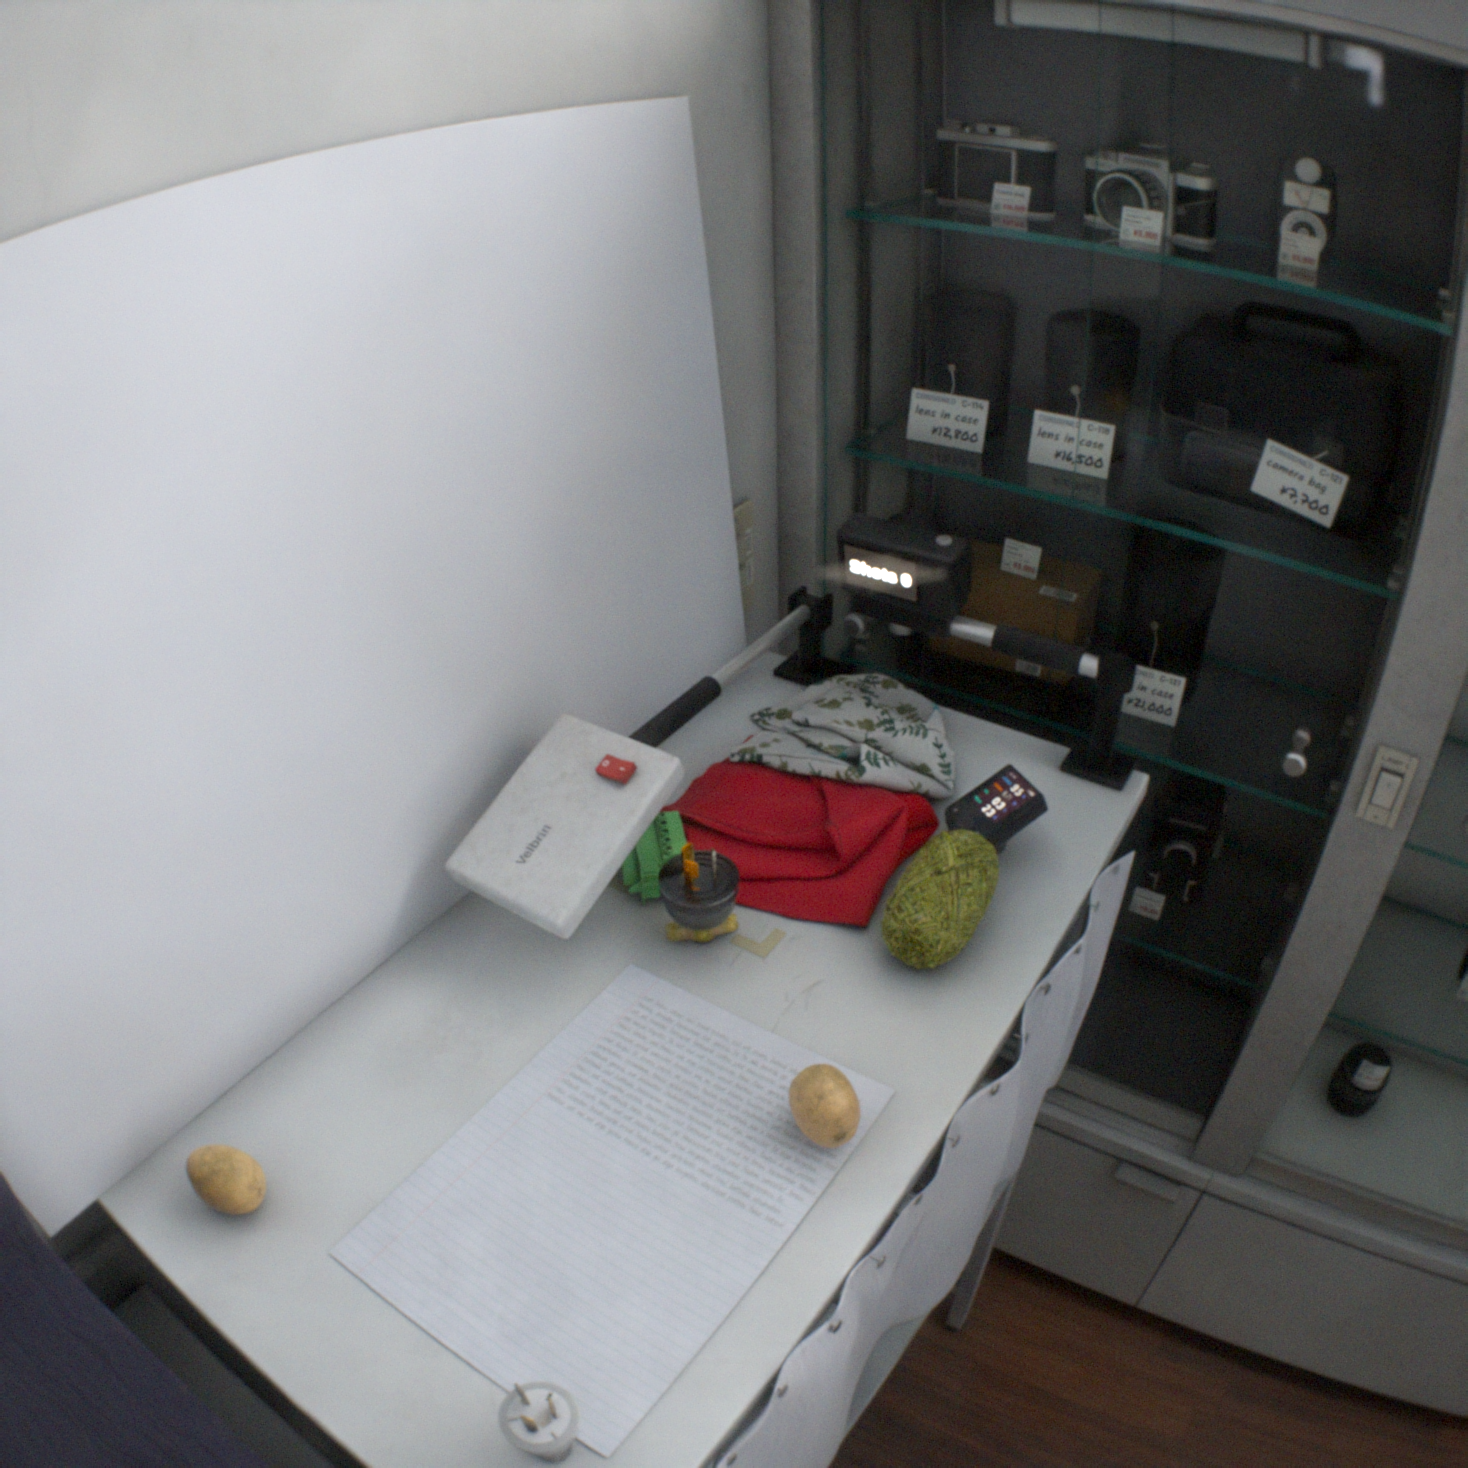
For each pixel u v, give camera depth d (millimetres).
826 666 1081
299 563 645
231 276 550
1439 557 767
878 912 810
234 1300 545
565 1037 720
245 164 536
